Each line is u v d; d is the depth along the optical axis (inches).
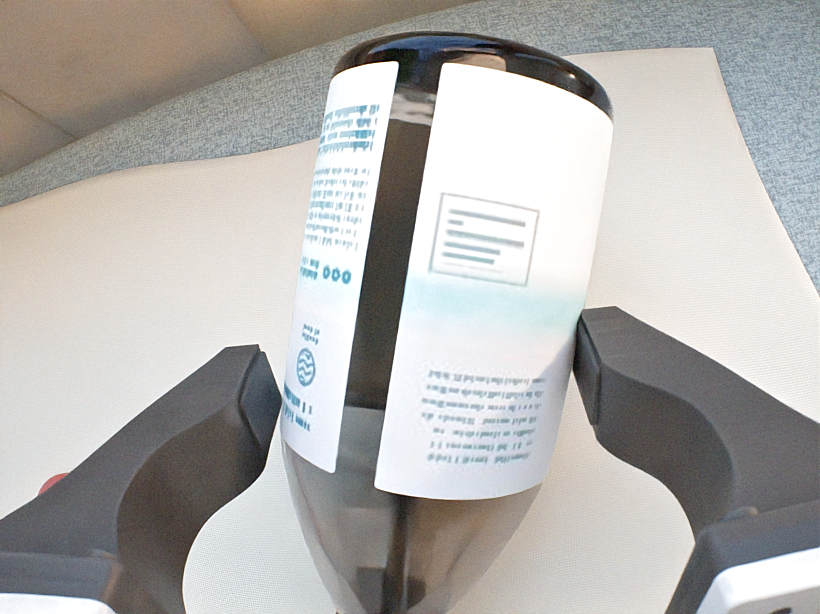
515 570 5.99
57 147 12.51
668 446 3.63
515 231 3.77
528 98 3.66
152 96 11.83
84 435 7.32
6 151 11.94
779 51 6.63
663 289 6.31
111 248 7.82
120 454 3.52
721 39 6.81
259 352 4.67
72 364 7.58
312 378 4.19
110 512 3.01
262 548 6.53
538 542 6.02
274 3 10.02
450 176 3.68
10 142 11.66
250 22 10.38
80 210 8.08
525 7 7.42
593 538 5.92
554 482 6.12
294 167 7.45
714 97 6.60
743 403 3.19
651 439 3.74
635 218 6.54
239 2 9.74
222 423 3.95
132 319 7.51
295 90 7.79
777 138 6.42
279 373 6.92
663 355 3.79
